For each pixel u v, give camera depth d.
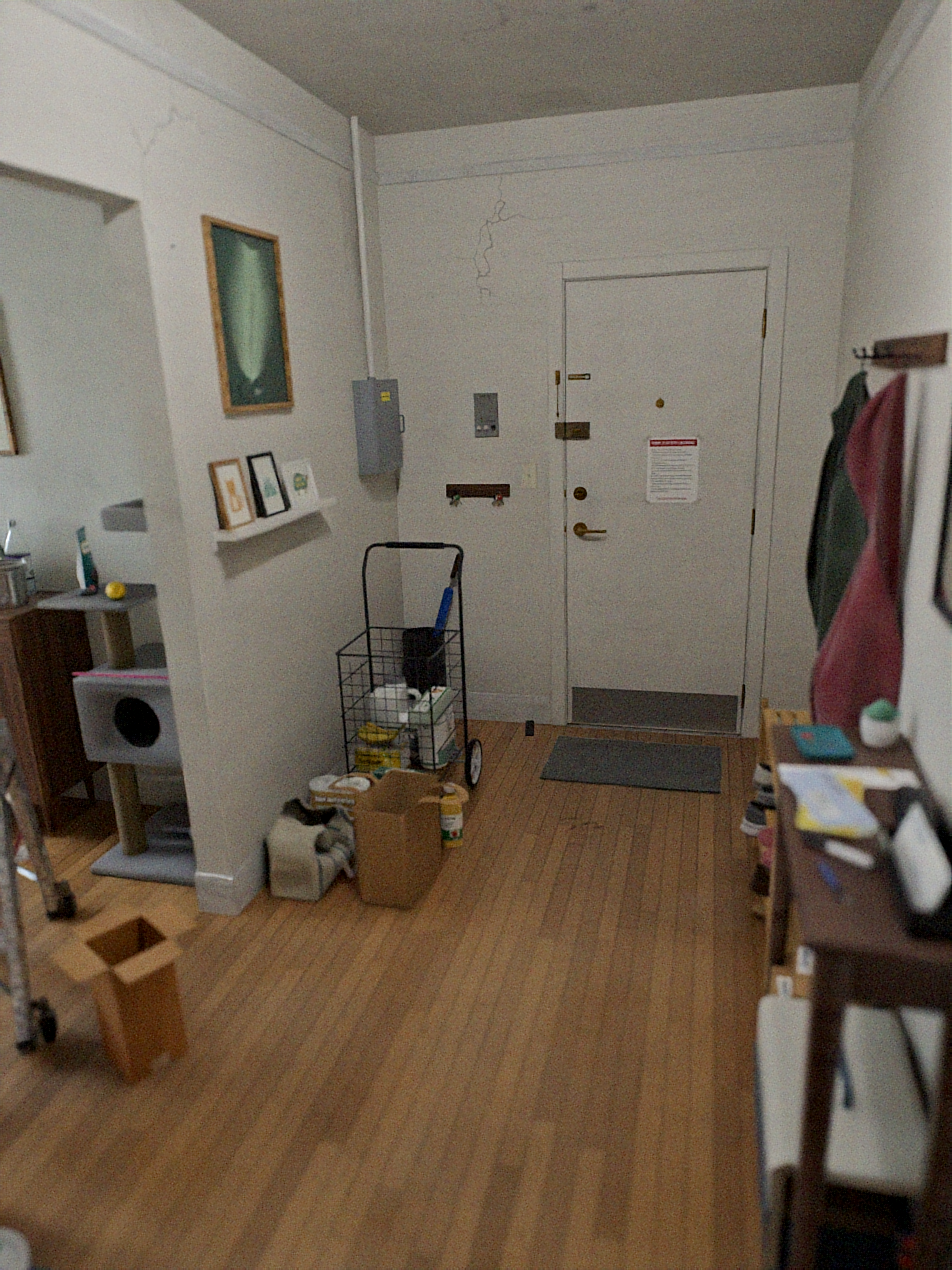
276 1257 1.717
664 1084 2.097
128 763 2.968
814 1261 1.548
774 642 3.876
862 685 2.158
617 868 3.010
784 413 3.594
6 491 3.330
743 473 3.702
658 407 3.706
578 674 4.152
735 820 3.297
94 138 2.046
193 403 2.480
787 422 3.601
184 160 2.391
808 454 3.616
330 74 2.913
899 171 2.414
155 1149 1.970
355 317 3.567
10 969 2.226
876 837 1.618
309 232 3.137
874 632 2.126
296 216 3.036
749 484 3.709
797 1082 1.746
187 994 2.467
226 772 2.735
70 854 3.234
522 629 4.158
